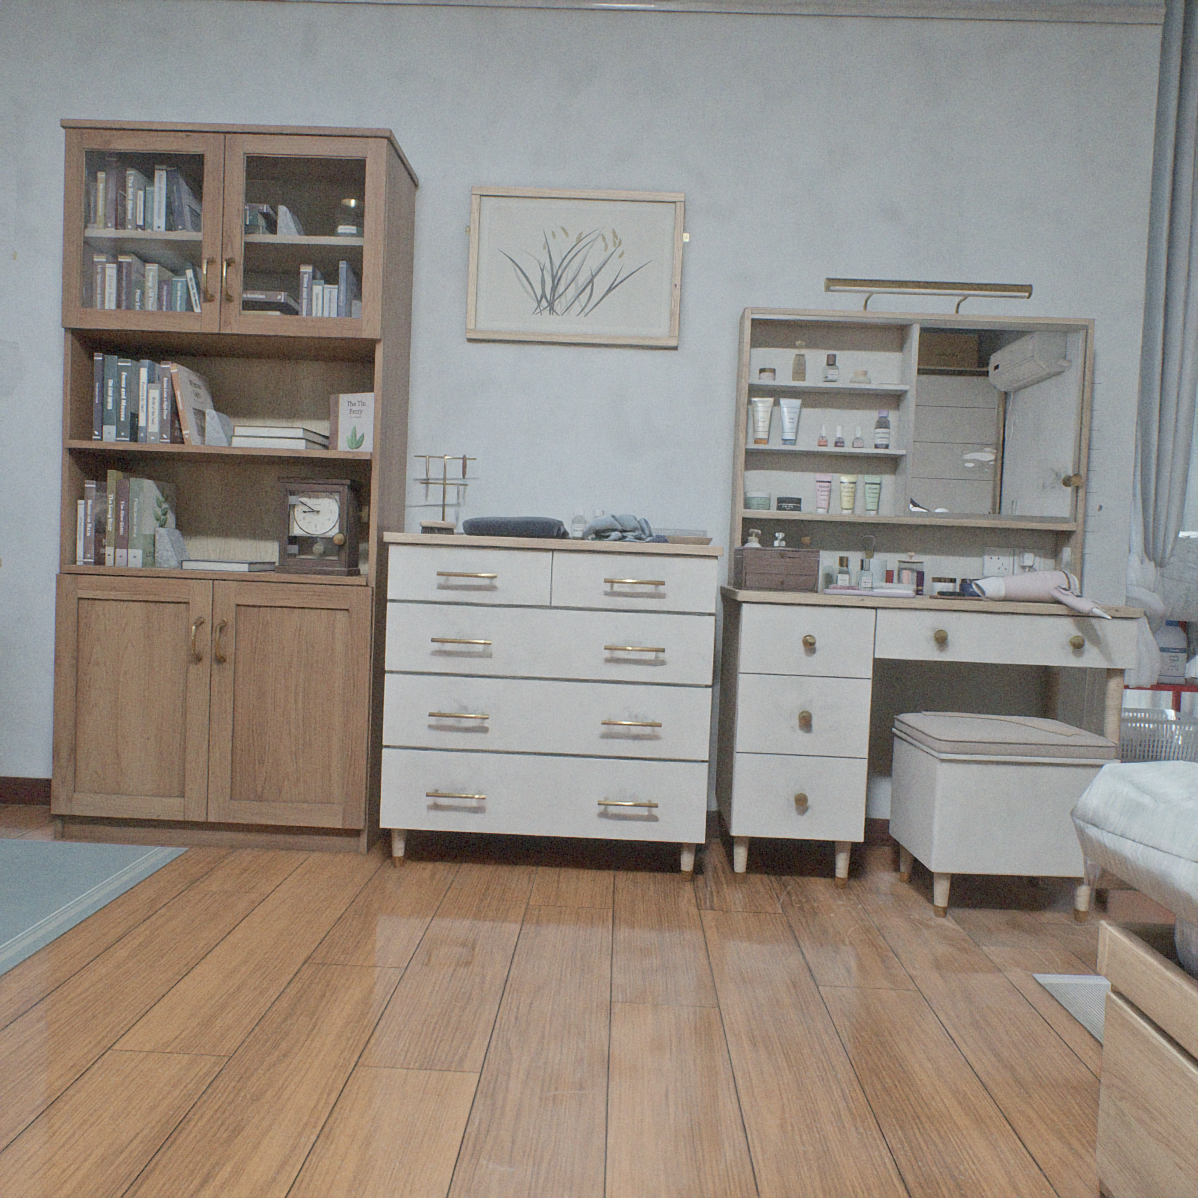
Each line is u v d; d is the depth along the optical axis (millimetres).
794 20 2791
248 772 2576
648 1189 1271
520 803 2441
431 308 2850
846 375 2808
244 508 2871
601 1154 1340
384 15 2823
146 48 2846
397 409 2722
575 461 2855
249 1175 1266
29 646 2920
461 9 2816
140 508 2608
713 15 2797
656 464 2848
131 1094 1437
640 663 2420
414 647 2434
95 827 2617
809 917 2264
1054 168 2786
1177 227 2898
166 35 2843
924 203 2799
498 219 2824
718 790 2777
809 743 2423
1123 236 2787
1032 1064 1633
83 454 2640
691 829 2431
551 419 2852
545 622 2423
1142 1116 1159
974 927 2244
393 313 2631
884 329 2800
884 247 2807
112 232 2557
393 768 2447
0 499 2907
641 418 2845
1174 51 2881
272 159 2675
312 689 2563
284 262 2726
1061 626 2395
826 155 2802
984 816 2261
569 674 2426
